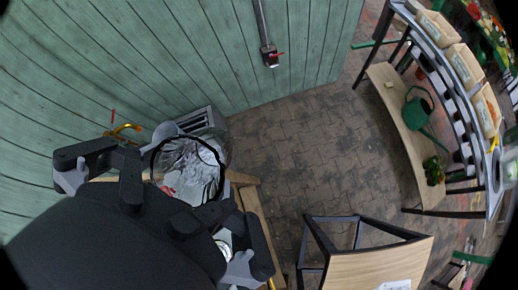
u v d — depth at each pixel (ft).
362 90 4.223
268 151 4.253
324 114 4.252
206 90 3.392
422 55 2.530
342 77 4.475
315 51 3.078
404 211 2.795
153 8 1.470
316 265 3.069
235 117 4.740
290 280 3.048
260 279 0.209
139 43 1.847
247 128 4.561
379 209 3.160
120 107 2.675
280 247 3.424
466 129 1.343
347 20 2.349
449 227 2.048
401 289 0.626
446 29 1.068
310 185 3.779
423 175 2.305
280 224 3.622
